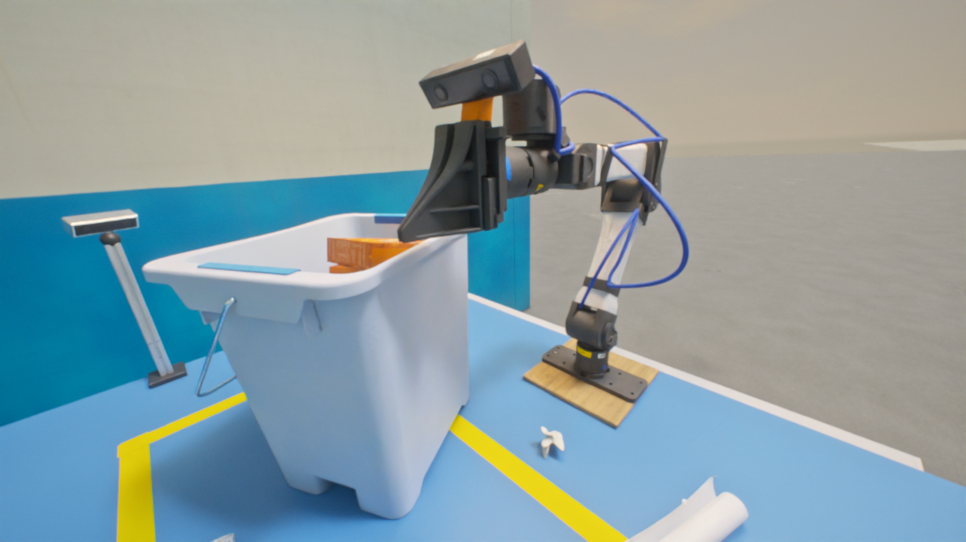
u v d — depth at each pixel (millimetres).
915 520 393
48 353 1025
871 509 406
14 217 932
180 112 1121
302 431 401
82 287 1047
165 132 1106
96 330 1087
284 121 1334
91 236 1038
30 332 992
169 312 1205
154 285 1163
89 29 956
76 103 967
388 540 396
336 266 445
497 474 472
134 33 1016
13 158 911
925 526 386
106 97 1003
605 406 575
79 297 1046
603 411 564
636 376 632
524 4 2108
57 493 472
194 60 1119
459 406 570
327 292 273
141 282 1138
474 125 293
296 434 408
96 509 447
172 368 731
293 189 1405
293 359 352
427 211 296
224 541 374
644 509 417
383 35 1537
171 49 1077
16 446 557
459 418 575
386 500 403
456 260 494
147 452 534
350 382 338
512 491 447
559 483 455
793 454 482
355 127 1532
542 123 356
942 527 384
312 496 452
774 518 401
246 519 426
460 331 540
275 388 383
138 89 1045
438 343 459
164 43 1064
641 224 616
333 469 412
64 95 949
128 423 597
